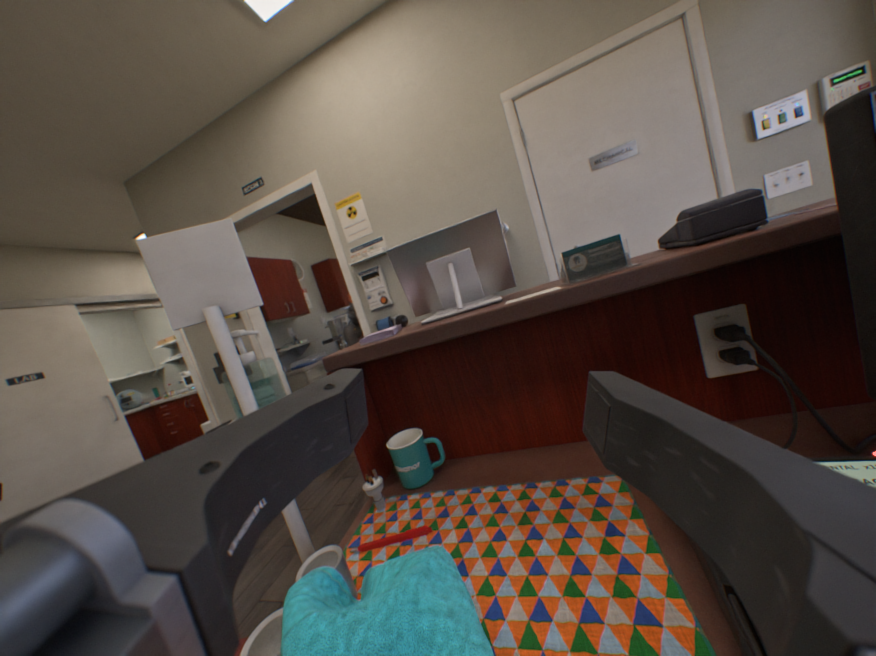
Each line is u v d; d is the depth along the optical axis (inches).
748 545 2.28
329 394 3.85
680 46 54.02
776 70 50.89
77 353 114.30
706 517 2.67
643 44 55.33
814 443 16.25
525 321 22.42
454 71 63.85
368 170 72.78
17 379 99.62
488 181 66.10
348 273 78.89
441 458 23.96
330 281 161.63
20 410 98.65
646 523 14.71
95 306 124.03
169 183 89.54
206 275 22.61
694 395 20.37
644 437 3.25
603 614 11.61
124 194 99.88
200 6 55.43
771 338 18.66
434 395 25.56
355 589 15.63
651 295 19.94
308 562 15.68
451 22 62.31
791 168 52.49
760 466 2.35
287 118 75.82
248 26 61.29
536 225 65.19
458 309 23.54
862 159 10.58
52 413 104.78
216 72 68.68
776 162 53.04
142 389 203.80
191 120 79.39
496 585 14.00
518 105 62.43
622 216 61.21
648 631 10.69
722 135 54.29
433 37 63.71
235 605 55.43
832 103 49.15
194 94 72.34
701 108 54.79
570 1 56.49
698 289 19.19
